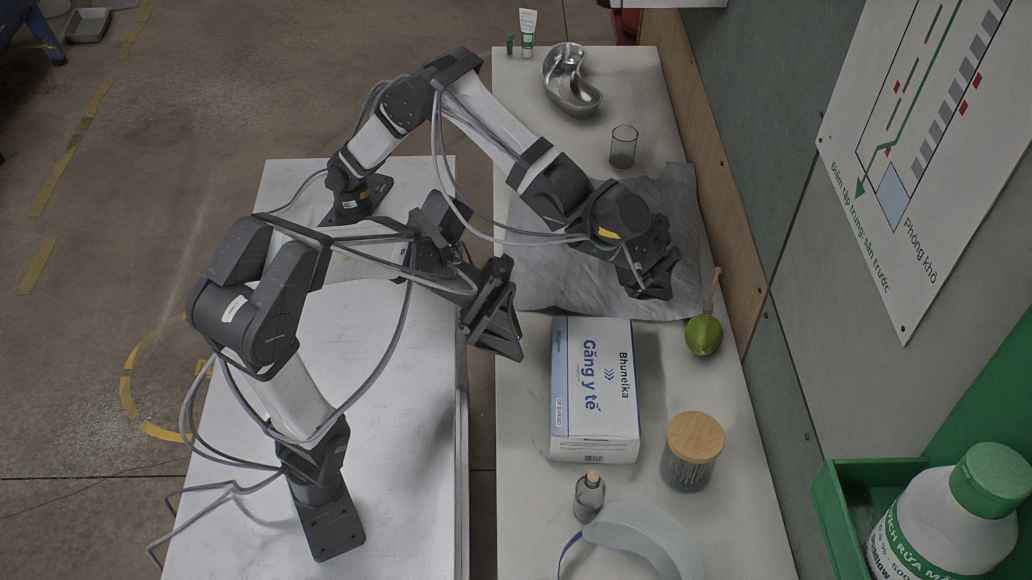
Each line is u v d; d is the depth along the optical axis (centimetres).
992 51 60.1
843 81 85.7
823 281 92.5
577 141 160.5
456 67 107.4
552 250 137.5
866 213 80.8
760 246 114.3
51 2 356.3
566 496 108.2
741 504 107.7
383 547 103.3
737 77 124.1
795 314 101.3
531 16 174.0
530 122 164.6
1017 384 56.4
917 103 70.8
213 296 77.8
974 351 63.4
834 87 88.8
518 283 133.2
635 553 102.9
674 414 117.2
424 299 132.0
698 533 104.9
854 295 84.5
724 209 132.0
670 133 162.5
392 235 88.5
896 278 74.9
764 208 112.4
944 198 66.8
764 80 111.7
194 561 101.8
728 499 108.2
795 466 102.0
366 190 141.7
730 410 117.8
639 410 117.6
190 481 109.4
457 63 107.9
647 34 195.9
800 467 100.3
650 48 184.0
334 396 119.0
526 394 119.3
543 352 124.6
